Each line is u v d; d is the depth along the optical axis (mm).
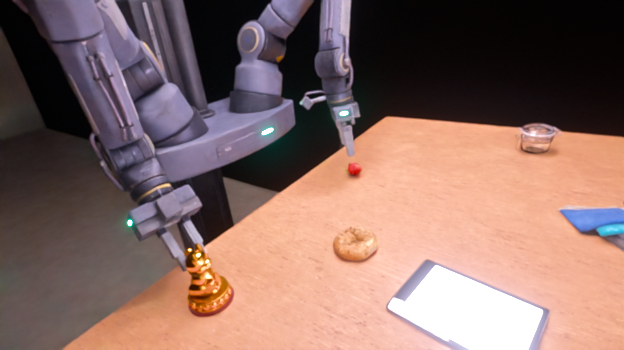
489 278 576
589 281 548
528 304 512
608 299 514
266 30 931
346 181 946
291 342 502
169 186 602
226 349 502
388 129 1294
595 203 738
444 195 829
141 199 573
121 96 518
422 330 499
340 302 561
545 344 460
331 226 759
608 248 611
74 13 419
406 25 1558
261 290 603
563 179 841
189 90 925
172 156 752
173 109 746
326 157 2169
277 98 980
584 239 639
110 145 552
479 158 993
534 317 492
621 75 1205
